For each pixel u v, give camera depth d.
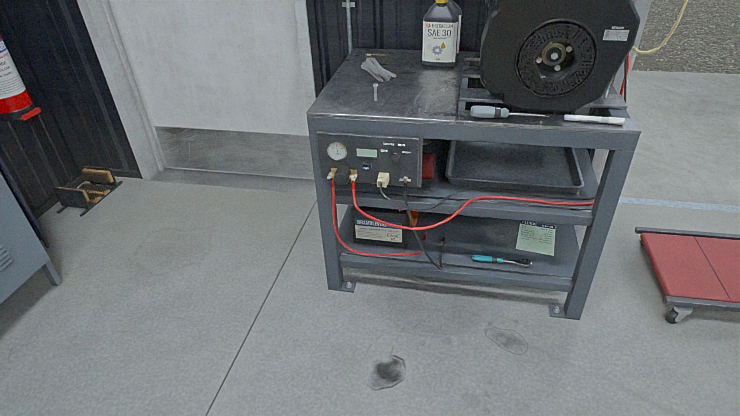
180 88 2.251
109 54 2.114
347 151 1.405
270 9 1.951
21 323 1.704
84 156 2.471
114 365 1.545
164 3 2.024
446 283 1.801
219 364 1.536
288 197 2.307
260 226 2.125
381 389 1.445
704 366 1.475
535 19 1.186
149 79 2.255
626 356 1.513
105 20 2.074
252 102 2.220
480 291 1.762
